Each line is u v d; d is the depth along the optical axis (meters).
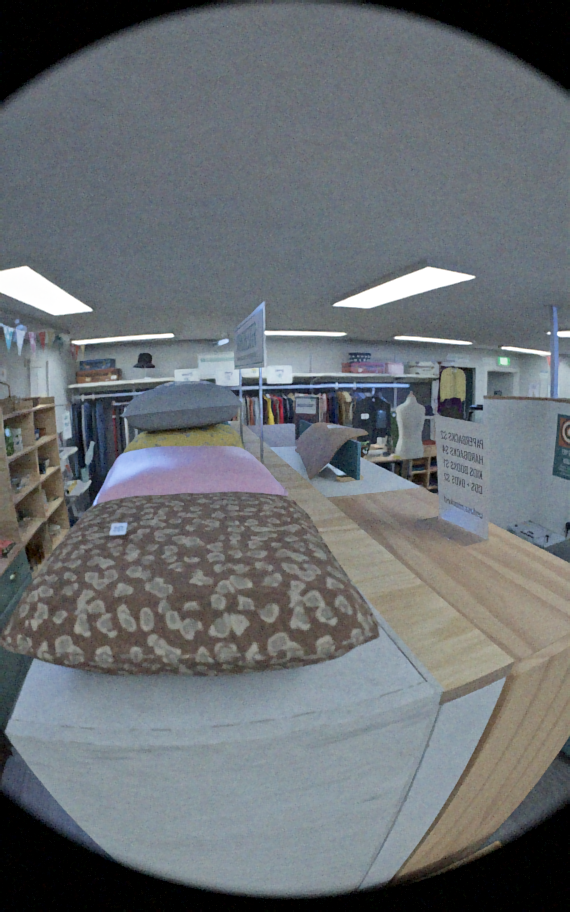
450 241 1.225
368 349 6.057
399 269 1.698
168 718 0.258
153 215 0.989
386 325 4.005
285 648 0.277
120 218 0.968
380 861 0.384
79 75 0.321
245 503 0.466
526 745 0.382
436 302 2.490
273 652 0.273
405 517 0.804
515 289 1.815
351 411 5.426
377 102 0.481
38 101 0.347
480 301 2.288
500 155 0.585
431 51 0.316
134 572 0.307
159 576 0.305
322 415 5.571
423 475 6.264
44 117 0.398
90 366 4.688
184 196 0.886
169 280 1.849
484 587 0.504
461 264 1.506
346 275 1.880
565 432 2.075
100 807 0.227
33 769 0.204
